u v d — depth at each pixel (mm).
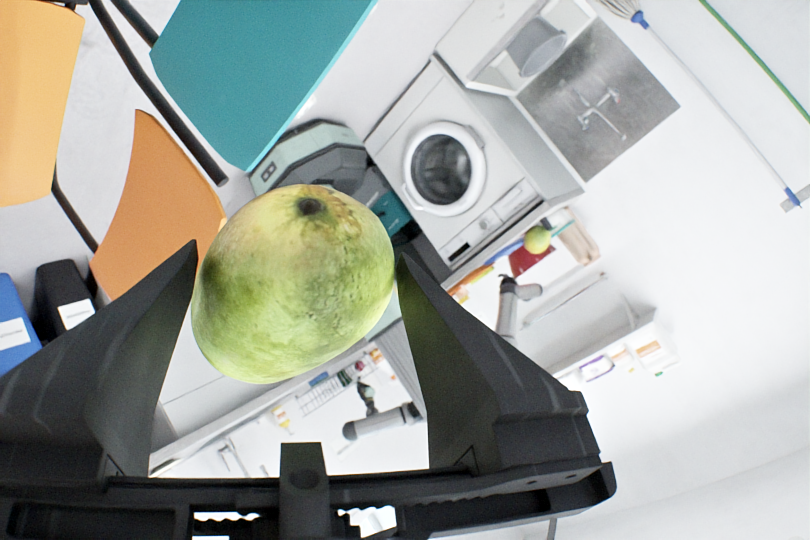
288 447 101
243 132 455
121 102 1214
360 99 2019
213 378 1709
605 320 2366
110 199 1533
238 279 136
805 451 1840
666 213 2098
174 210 582
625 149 2153
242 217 140
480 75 2106
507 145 1918
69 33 541
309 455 98
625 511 2445
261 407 1770
